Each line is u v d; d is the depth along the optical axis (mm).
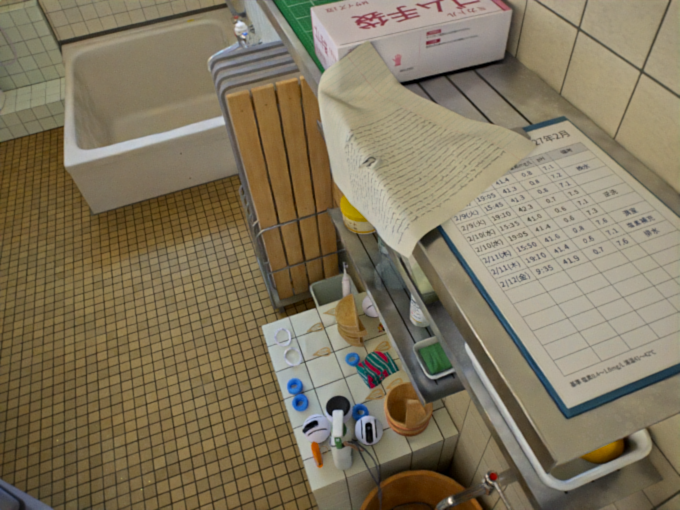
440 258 473
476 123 594
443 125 602
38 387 2251
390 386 1576
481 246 472
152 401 2170
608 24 527
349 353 1641
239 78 1622
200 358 2289
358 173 570
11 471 2014
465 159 546
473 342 414
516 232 481
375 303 1209
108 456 2028
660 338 399
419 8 653
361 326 1619
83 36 3572
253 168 1754
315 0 842
